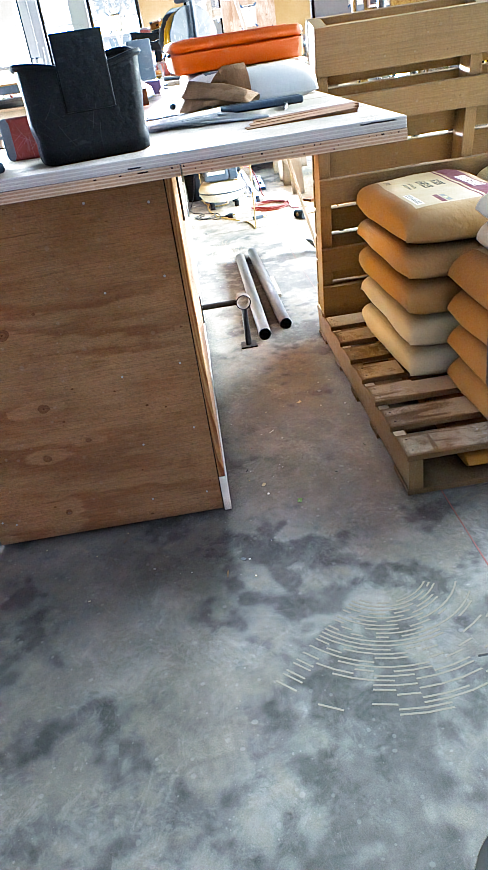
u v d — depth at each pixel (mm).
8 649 1544
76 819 1175
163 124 1406
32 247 1501
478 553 1606
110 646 1510
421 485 1822
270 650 1439
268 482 1978
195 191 5596
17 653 1529
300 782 1178
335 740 1238
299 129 1138
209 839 1115
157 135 1358
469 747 1191
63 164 1145
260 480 1993
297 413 2310
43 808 1201
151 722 1324
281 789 1172
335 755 1212
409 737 1223
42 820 1182
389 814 1110
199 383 1696
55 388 1664
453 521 1718
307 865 1060
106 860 1108
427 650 1384
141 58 3370
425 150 2420
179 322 1616
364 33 2052
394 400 2053
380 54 2096
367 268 2357
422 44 2093
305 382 2504
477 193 1964
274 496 1914
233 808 1154
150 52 3368
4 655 1530
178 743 1276
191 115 1449
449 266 1968
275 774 1197
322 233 2483
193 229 4822
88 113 1118
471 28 2081
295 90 1630
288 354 2741
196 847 1106
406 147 2404
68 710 1376
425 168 2354
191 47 1736
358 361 2329
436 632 1420
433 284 2012
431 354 2111
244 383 2565
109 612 1603
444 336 2070
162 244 1526
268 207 5025
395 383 2135
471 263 1827
